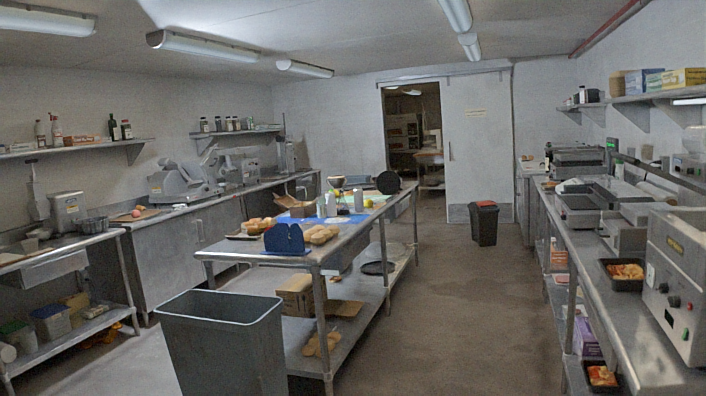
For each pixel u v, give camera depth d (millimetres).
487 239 4671
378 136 6031
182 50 2823
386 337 2856
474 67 5406
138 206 3687
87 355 2757
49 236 2717
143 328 3209
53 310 2534
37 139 2802
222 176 4811
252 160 5138
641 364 836
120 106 3754
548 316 2889
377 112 5967
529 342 2577
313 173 6488
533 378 2191
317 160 6423
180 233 3553
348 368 2505
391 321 3092
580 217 1923
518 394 2071
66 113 3193
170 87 4399
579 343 2024
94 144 3178
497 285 3564
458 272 3975
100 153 3542
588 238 1804
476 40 3658
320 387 2325
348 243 2319
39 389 2278
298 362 2169
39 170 2959
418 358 2549
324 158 6378
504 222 5614
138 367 2604
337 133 6231
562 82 5071
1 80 2613
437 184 8013
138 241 3099
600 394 1615
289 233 1996
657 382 760
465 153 5617
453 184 5752
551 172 3580
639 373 806
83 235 2791
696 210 986
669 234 908
